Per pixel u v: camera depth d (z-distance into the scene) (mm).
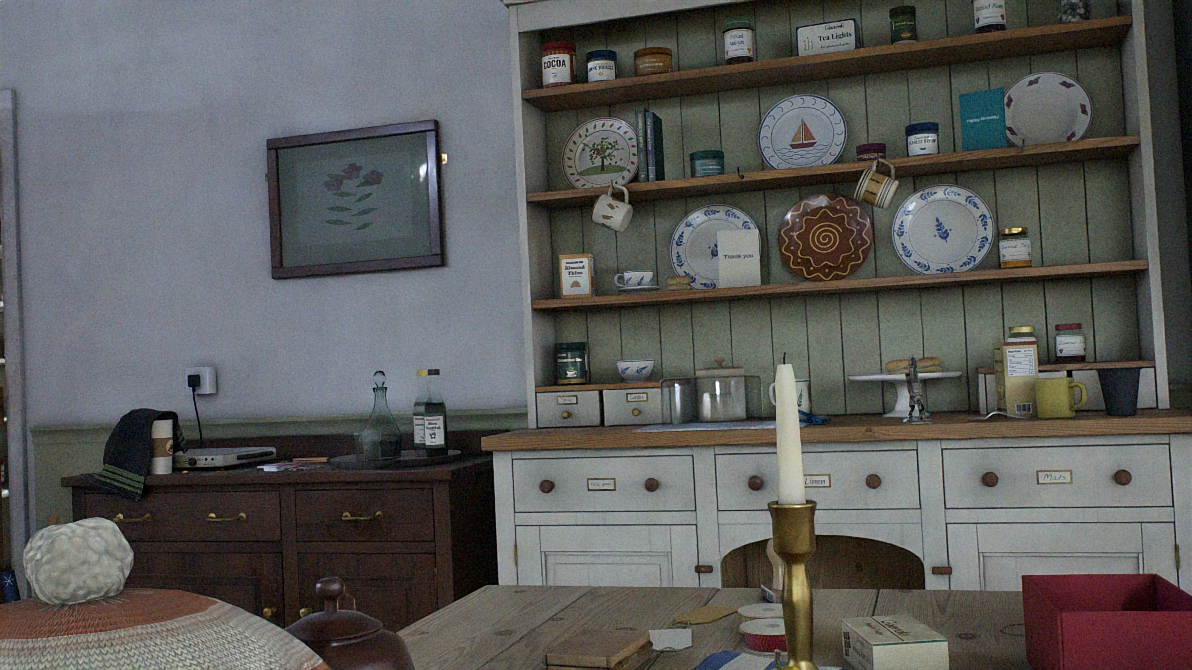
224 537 3049
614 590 1519
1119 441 2372
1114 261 2795
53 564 597
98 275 3746
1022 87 2855
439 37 3397
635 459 2678
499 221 3329
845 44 2836
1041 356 2841
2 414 3832
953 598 1370
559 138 3228
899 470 2500
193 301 3635
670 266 3126
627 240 3164
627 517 2682
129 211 3715
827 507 2545
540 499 2746
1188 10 2616
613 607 1413
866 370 2966
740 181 2885
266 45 3573
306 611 2936
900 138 2951
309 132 3522
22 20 3858
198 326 3628
